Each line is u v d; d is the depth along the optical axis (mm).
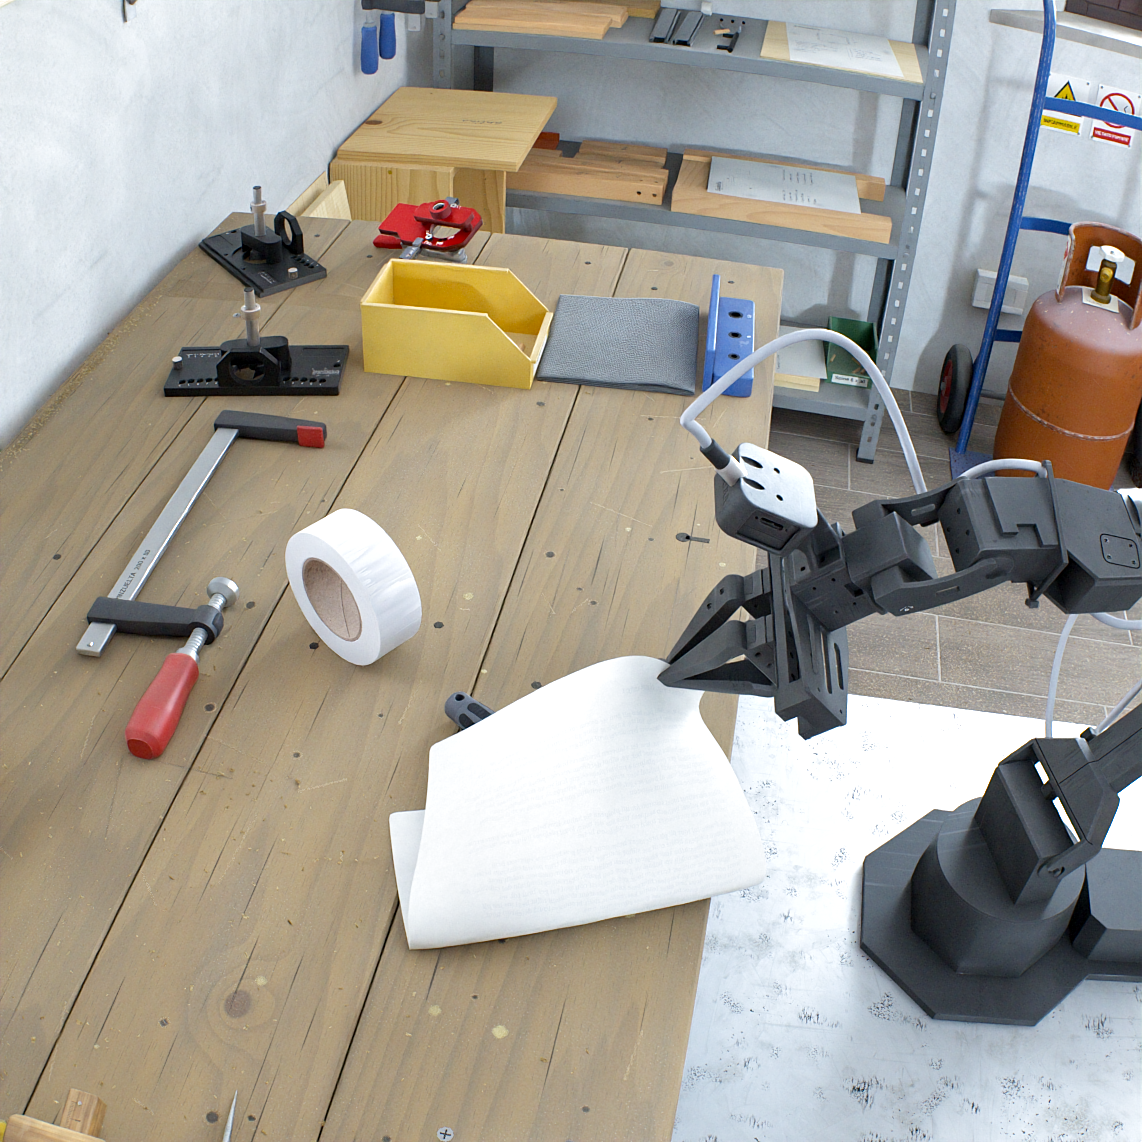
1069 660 2067
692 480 1064
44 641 875
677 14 2225
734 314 1265
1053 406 2152
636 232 2655
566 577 958
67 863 720
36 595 915
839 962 876
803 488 625
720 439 1115
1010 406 2268
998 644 2095
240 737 814
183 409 1126
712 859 706
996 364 2665
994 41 2199
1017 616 2155
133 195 1288
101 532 980
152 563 931
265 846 744
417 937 676
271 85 1600
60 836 736
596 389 1173
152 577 938
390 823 763
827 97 2365
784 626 666
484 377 1167
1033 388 2178
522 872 691
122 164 1248
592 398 1160
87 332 1256
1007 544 608
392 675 868
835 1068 804
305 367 1169
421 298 1239
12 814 746
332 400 1143
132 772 783
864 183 2356
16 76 1002
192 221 1459
